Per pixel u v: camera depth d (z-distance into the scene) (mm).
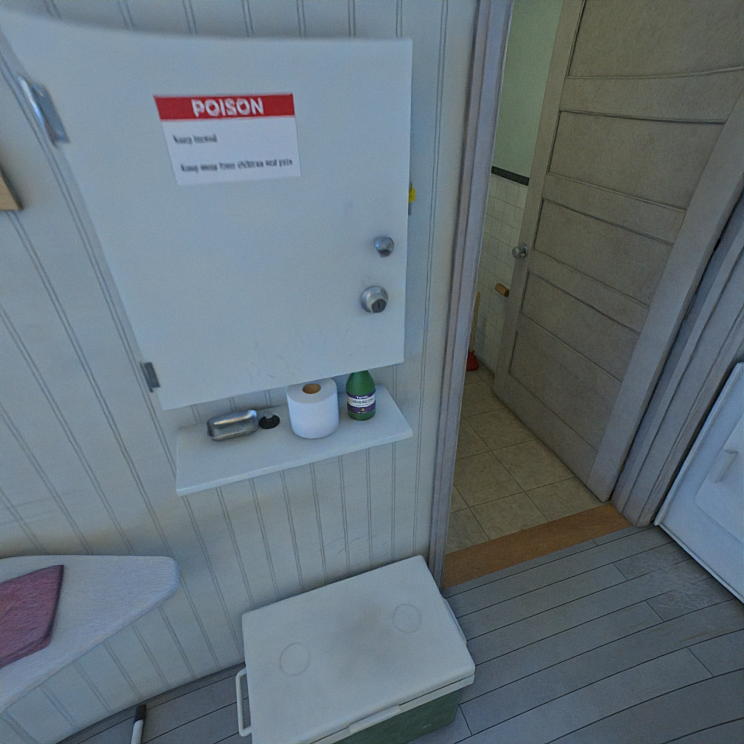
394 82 651
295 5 724
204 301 729
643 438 1968
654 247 1697
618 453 2060
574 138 1940
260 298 755
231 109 606
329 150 670
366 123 667
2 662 880
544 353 2404
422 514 1555
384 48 626
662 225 1641
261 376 836
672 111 1544
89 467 1041
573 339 2184
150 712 1565
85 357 906
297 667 1301
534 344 2453
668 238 1630
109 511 1124
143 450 1062
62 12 662
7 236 765
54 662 881
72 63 542
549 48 2137
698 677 1640
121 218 632
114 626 928
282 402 1115
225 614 1492
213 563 1344
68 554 1154
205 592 1401
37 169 731
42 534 1097
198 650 1547
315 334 824
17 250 779
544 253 2249
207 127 608
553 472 2396
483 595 1860
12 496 1019
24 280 804
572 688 1596
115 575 1012
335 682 1269
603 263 1928
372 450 1310
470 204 975
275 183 670
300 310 789
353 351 872
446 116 882
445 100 866
